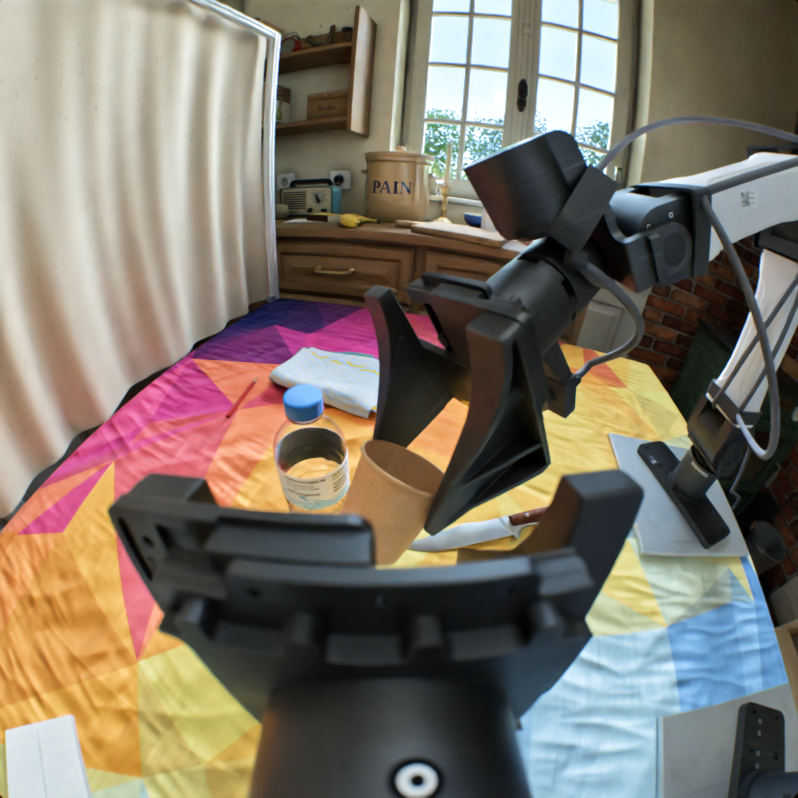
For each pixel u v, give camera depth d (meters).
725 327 1.015
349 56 0.815
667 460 0.399
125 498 0.054
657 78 0.593
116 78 0.220
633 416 0.518
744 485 0.839
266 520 0.055
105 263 0.372
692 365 1.017
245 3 0.691
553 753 0.140
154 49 0.241
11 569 0.178
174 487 0.062
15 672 0.099
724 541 0.279
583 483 0.066
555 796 0.107
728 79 0.444
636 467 0.402
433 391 0.232
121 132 0.287
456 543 0.316
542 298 0.169
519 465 0.183
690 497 0.326
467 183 1.222
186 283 0.566
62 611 0.175
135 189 0.366
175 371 0.546
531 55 0.791
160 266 0.474
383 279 0.923
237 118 0.512
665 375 1.250
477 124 1.060
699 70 0.486
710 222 0.124
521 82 0.869
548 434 0.468
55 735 0.077
